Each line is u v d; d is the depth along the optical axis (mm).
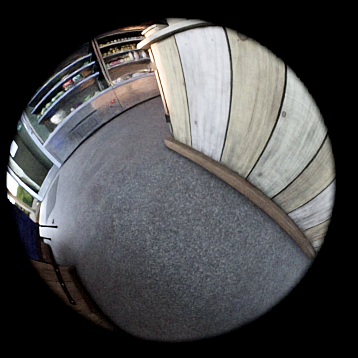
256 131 201
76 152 1117
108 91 980
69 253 331
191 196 434
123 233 393
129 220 424
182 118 398
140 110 1258
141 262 315
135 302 194
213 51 85
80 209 511
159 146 653
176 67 195
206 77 177
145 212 433
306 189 112
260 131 190
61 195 663
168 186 481
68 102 806
